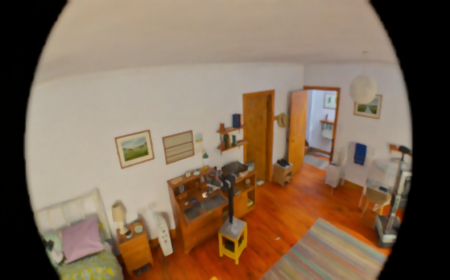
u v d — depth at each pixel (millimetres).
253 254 2731
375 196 2809
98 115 2113
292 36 1205
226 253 2631
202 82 2859
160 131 2631
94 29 656
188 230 2737
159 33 901
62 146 1931
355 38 1170
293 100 4082
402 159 2090
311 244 2756
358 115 3513
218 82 3032
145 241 2441
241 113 3483
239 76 3264
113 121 2233
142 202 2693
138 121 2420
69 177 2038
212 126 3151
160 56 1719
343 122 3843
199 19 753
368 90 1841
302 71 4387
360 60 3183
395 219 2497
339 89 3750
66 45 753
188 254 2817
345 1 538
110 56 1313
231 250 2628
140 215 2716
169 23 761
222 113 3218
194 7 613
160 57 1787
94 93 2034
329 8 633
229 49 1695
